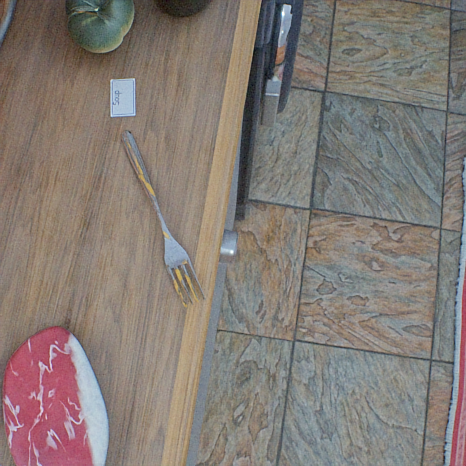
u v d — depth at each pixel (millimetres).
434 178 1774
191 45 825
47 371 685
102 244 751
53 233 753
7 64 813
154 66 815
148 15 836
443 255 1716
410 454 1573
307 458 1567
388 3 1928
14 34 825
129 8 785
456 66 1874
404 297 1682
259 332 1650
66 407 675
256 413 1594
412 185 1767
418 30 1905
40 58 816
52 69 812
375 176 1771
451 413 1597
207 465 1558
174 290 738
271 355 1634
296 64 1861
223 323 1654
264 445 1574
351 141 1799
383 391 1615
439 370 1632
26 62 814
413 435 1586
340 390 1614
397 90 1847
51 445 663
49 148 782
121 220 759
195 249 752
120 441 692
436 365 1635
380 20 1910
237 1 845
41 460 658
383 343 1648
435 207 1751
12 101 799
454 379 1620
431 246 1721
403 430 1589
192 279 742
